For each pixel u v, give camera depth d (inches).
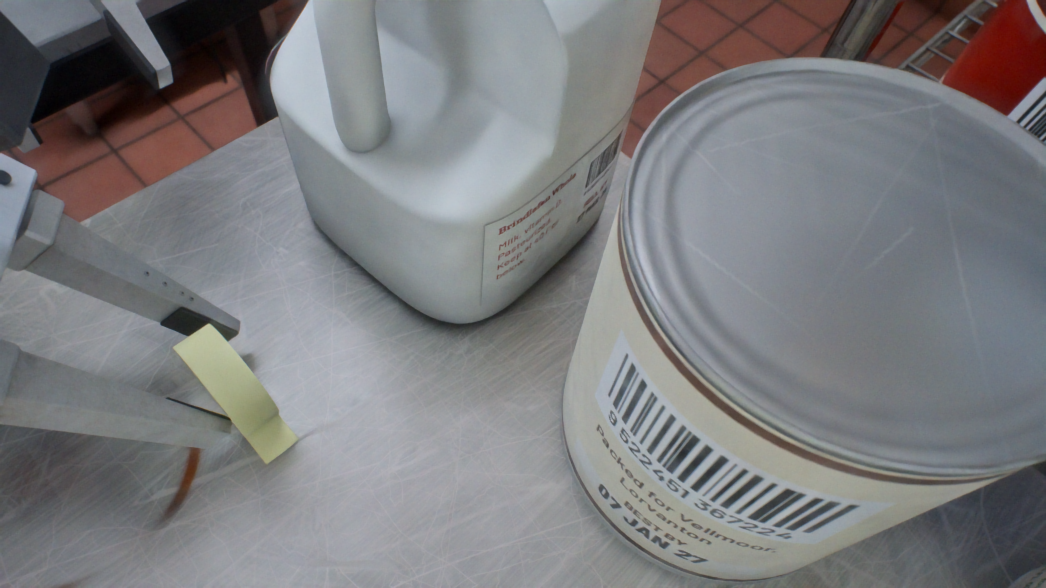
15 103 8.61
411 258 14.10
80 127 63.86
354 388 15.13
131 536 13.42
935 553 14.14
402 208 12.81
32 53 9.19
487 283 14.52
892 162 9.95
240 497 13.87
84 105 61.03
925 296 8.85
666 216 9.26
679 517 11.29
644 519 12.28
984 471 7.61
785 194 9.56
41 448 14.16
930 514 14.52
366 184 13.09
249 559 13.32
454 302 14.94
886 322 8.63
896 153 10.03
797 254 9.07
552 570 13.52
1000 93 16.34
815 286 8.84
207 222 17.04
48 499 13.69
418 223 12.91
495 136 12.63
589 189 15.20
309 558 13.38
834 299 8.76
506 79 12.00
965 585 13.88
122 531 13.46
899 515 9.33
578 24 10.82
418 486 14.16
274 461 14.26
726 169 9.72
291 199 17.53
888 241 9.25
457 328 16.00
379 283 16.47
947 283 8.97
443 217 12.58
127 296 13.35
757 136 10.06
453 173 12.61
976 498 14.75
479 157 12.61
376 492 14.06
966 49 17.88
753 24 76.36
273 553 13.40
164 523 13.57
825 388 8.15
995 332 8.65
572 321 16.26
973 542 14.30
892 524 10.02
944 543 14.25
